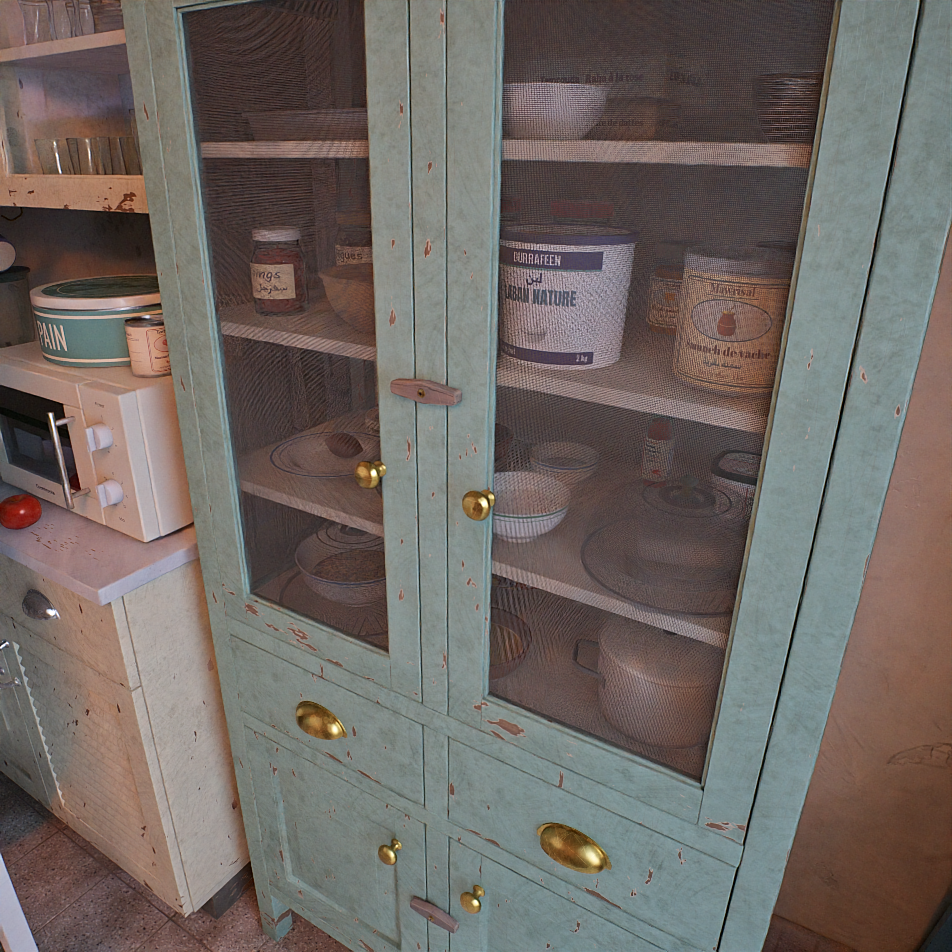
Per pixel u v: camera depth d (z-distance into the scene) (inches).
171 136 34.96
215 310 37.83
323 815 48.33
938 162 19.76
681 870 33.29
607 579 31.80
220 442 40.73
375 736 42.19
